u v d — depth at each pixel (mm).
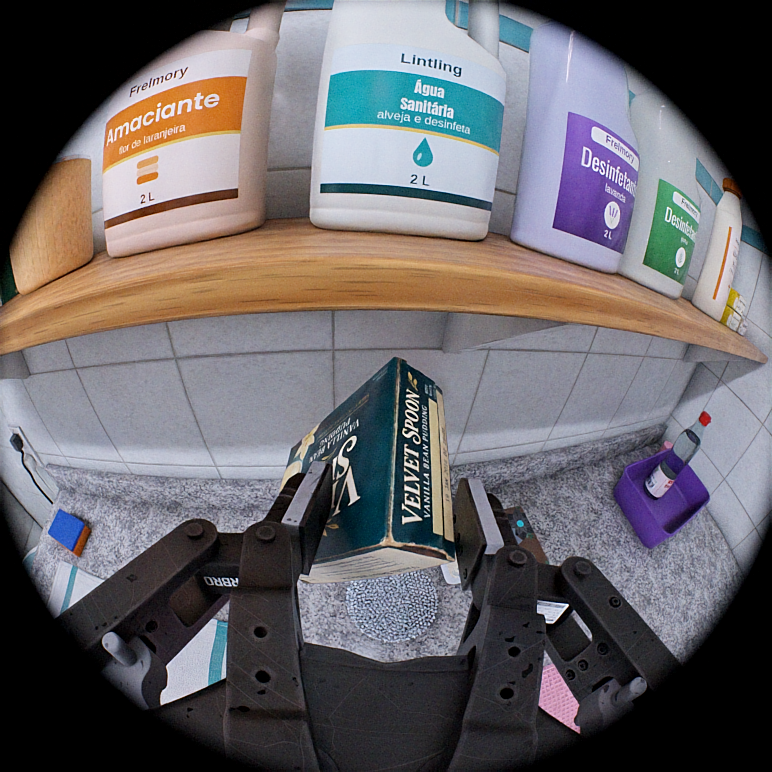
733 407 416
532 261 140
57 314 69
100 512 374
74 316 73
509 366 408
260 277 89
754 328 325
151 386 319
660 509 488
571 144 129
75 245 114
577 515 503
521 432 504
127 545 346
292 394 371
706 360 429
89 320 77
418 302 105
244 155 118
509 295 109
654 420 635
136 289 78
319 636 315
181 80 66
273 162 212
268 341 322
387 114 108
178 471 416
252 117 106
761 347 308
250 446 410
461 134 119
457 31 74
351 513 100
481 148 127
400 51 83
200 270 82
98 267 110
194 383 332
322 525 97
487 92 104
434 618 346
